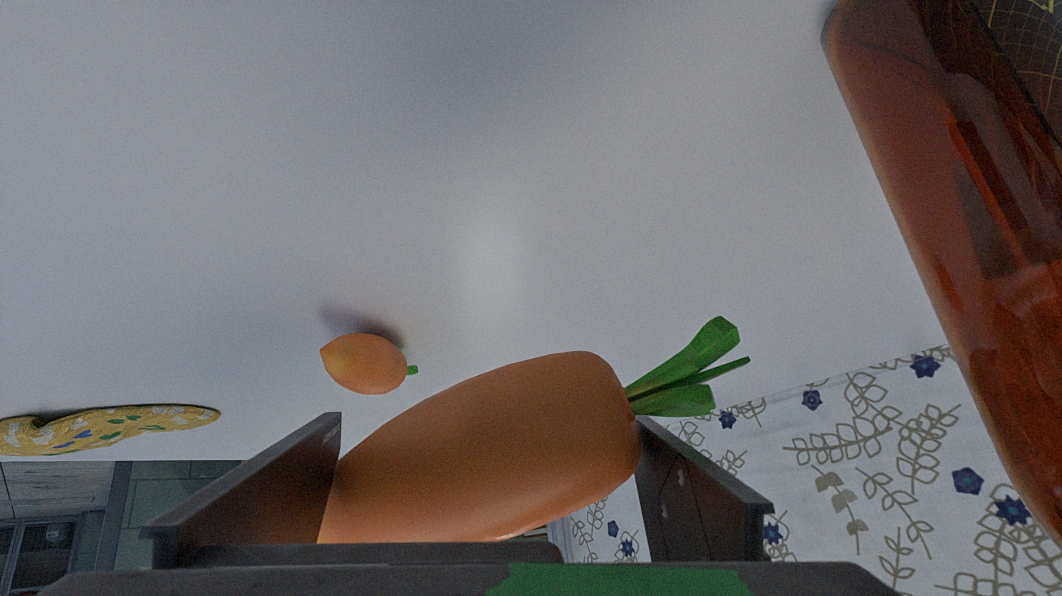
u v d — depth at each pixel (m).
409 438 0.137
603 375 0.134
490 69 0.195
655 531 0.133
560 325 0.429
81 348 0.370
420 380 0.518
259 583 0.063
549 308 0.396
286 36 0.175
